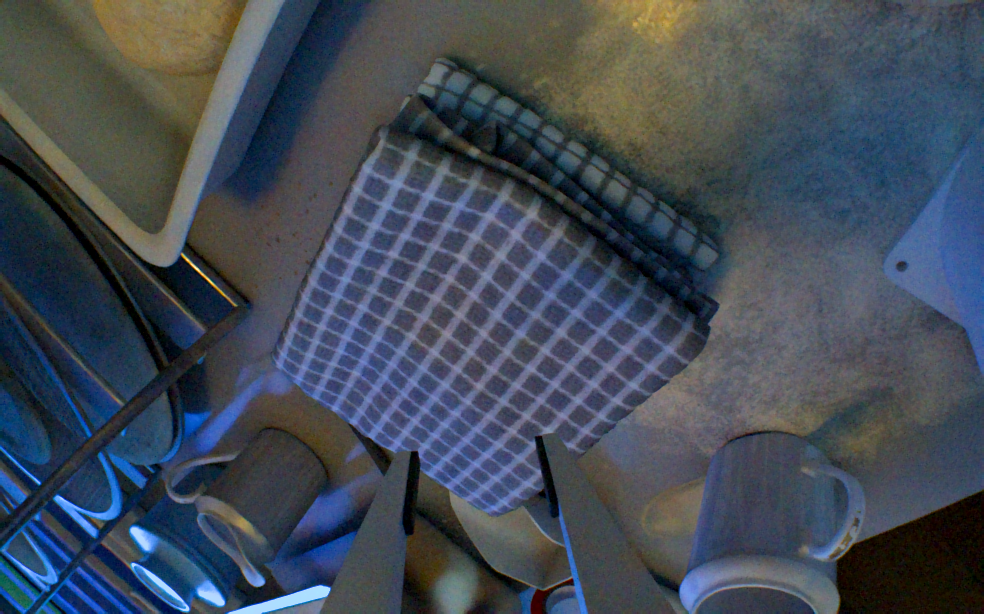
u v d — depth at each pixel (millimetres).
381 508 142
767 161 228
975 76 177
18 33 291
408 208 216
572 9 224
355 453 446
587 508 133
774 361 275
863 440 278
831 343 258
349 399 300
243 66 204
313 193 324
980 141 180
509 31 239
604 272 216
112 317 387
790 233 240
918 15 176
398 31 256
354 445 441
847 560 1503
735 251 254
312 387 298
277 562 638
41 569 380
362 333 264
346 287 248
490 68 251
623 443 340
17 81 279
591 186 239
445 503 438
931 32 177
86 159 286
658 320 218
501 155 230
